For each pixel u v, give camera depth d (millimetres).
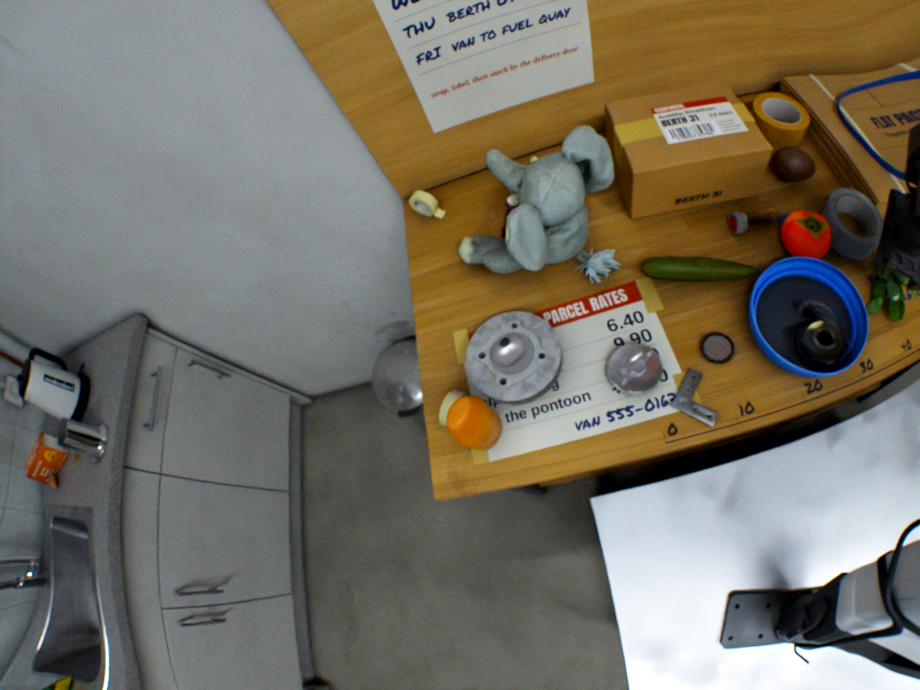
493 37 552
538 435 551
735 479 421
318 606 1418
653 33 555
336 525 1536
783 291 506
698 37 557
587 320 595
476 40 554
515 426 567
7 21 344
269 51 523
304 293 1101
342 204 835
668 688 345
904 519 304
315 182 770
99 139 557
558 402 561
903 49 511
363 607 1367
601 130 735
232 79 548
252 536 1249
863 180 467
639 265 602
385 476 1555
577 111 691
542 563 1250
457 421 444
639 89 655
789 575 352
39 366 847
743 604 353
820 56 545
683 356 527
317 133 672
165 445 1047
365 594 1386
